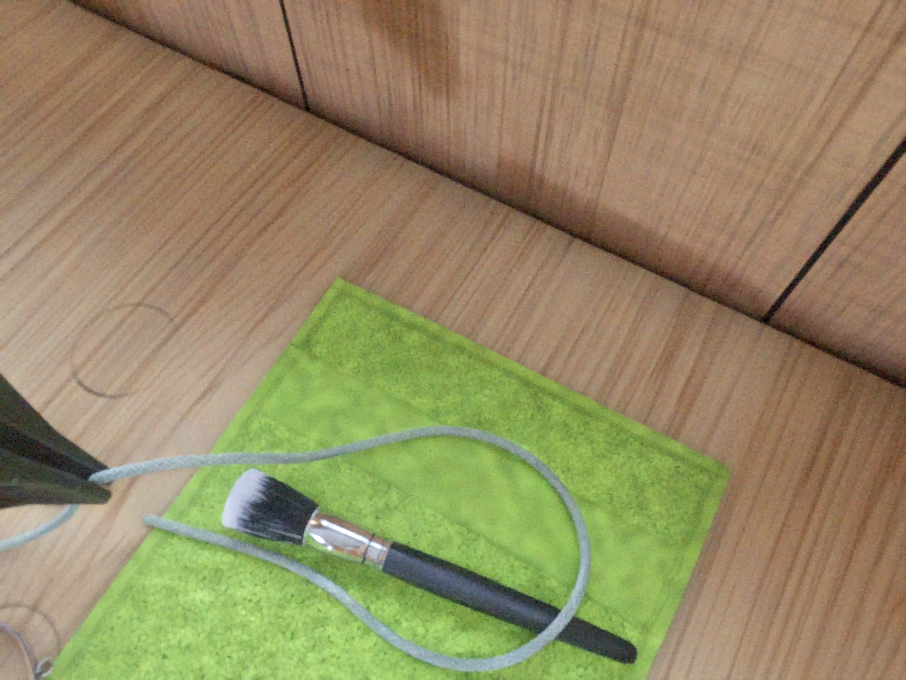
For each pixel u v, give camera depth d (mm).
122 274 411
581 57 324
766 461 355
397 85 408
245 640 314
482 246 418
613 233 408
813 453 357
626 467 350
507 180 422
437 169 451
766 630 319
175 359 385
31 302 402
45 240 423
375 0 365
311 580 323
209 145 457
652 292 402
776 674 310
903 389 373
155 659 311
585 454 354
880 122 273
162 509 347
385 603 321
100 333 393
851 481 350
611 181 376
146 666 310
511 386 371
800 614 322
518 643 313
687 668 312
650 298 400
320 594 323
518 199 431
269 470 351
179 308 400
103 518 345
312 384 373
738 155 320
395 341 384
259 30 437
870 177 294
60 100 476
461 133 411
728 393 373
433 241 420
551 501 343
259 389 372
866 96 268
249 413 365
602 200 391
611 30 304
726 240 365
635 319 394
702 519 338
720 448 359
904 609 323
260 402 368
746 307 398
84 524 344
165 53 497
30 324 396
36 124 466
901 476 351
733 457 356
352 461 353
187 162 450
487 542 334
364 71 414
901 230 306
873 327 359
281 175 445
